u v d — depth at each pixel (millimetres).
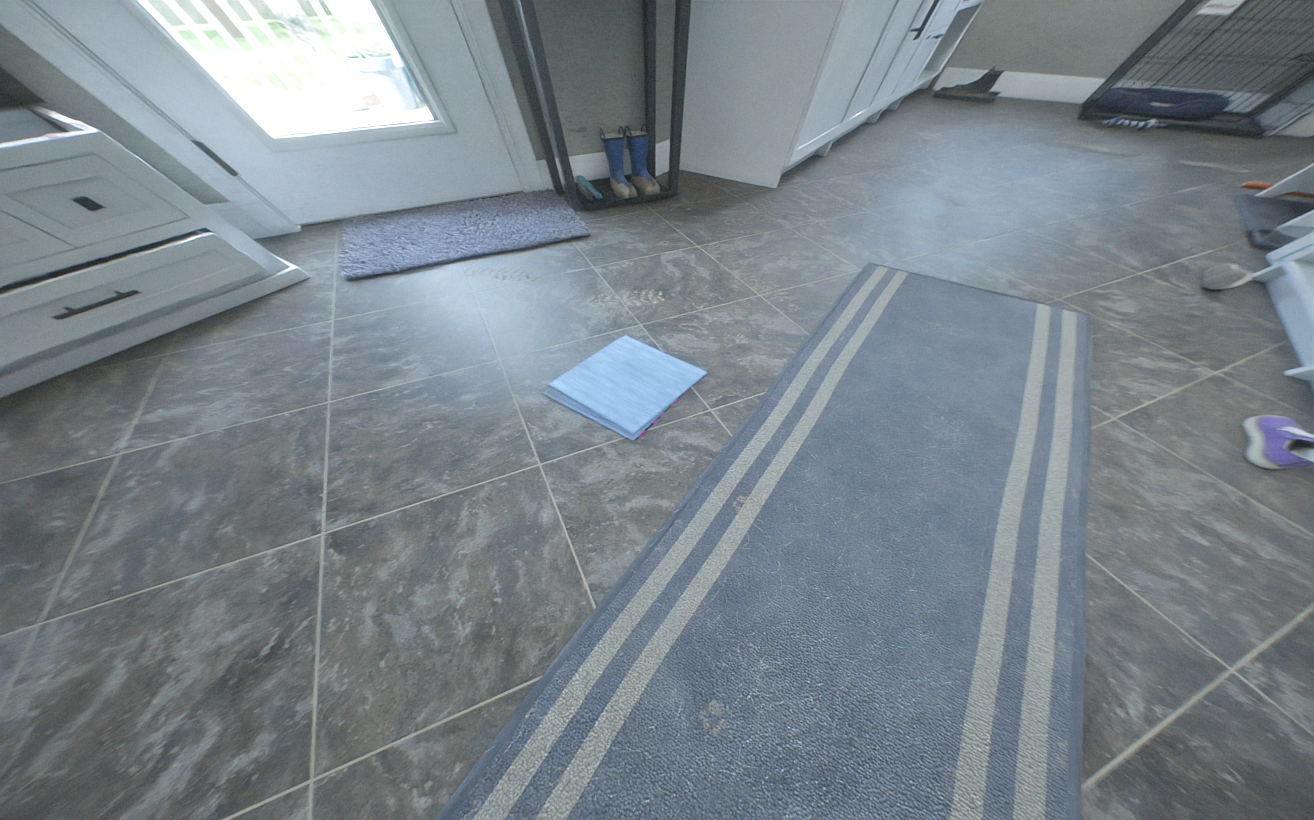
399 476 637
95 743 419
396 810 384
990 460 645
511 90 1089
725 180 1504
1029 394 743
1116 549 550
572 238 1192
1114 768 401
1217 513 585
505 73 1048
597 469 643
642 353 822
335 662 467
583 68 1114
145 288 803
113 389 775
